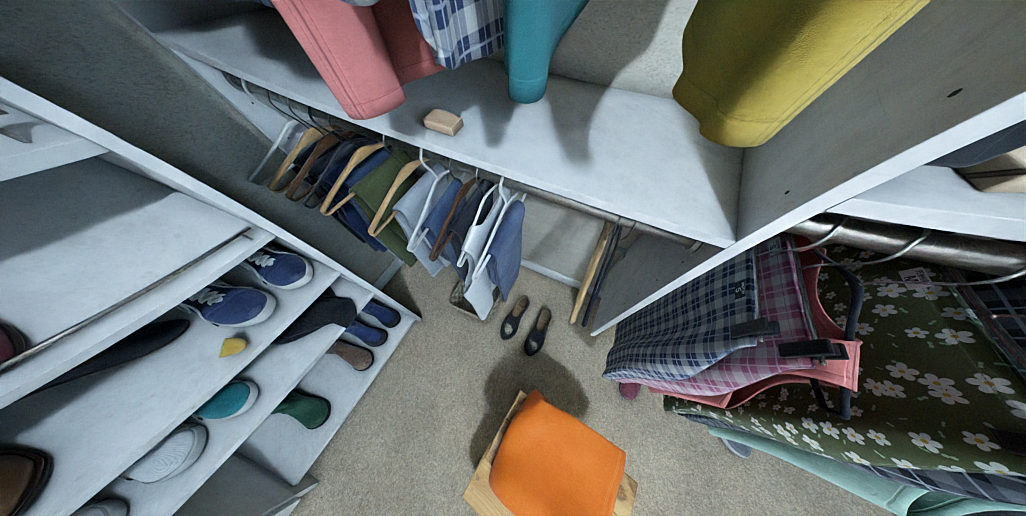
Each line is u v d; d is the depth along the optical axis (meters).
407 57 0.301
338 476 1.084
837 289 0.517
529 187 0.513
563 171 0.431
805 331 0.382
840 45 0.112
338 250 1.131
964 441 0.377
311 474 1.091
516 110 0.522
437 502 1.039
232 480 0.951
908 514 0.505
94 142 0.394
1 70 0.537
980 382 0.379
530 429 0.730
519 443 0.726
